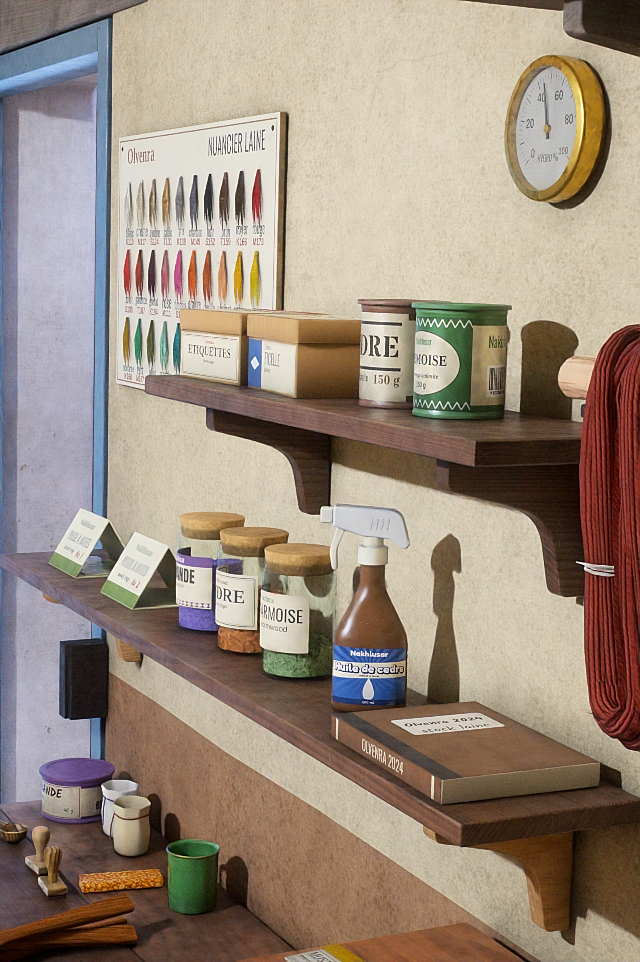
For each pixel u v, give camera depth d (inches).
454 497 74.07
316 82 84.90
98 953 88.50
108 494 114.84
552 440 58.65
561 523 64.37
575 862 66.74
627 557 48.49
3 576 156.64
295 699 75.28
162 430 105.41
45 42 123.66
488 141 70.78
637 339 49.63
